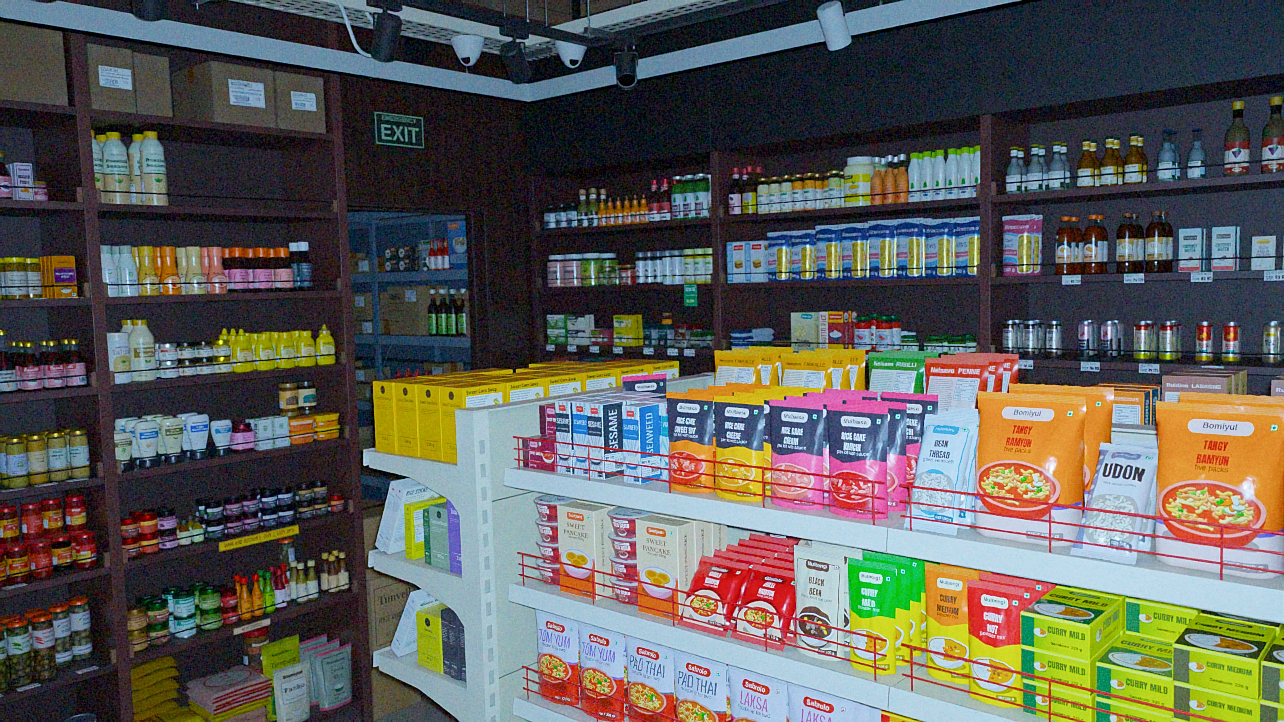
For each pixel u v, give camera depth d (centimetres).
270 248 416.3
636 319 489.7
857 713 171.7
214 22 395.7
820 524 160.0
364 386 633.6
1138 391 184.4
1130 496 135.6
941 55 367.9
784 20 410.4
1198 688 128.8
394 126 458.4
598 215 496.1
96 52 331.2
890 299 433.1
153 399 382.7
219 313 400.9
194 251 357.2
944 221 381.7
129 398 376.2
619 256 535.5
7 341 345.5
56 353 325.0
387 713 423.3
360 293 661.6
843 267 408.7
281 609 387.8
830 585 165.8
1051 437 141.1
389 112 459.3
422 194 474.6
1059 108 351.8
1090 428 149.7
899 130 393.9
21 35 313.1
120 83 336.8
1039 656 142.6
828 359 221.4
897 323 404.8
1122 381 373.9
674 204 463.7
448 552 224.0
